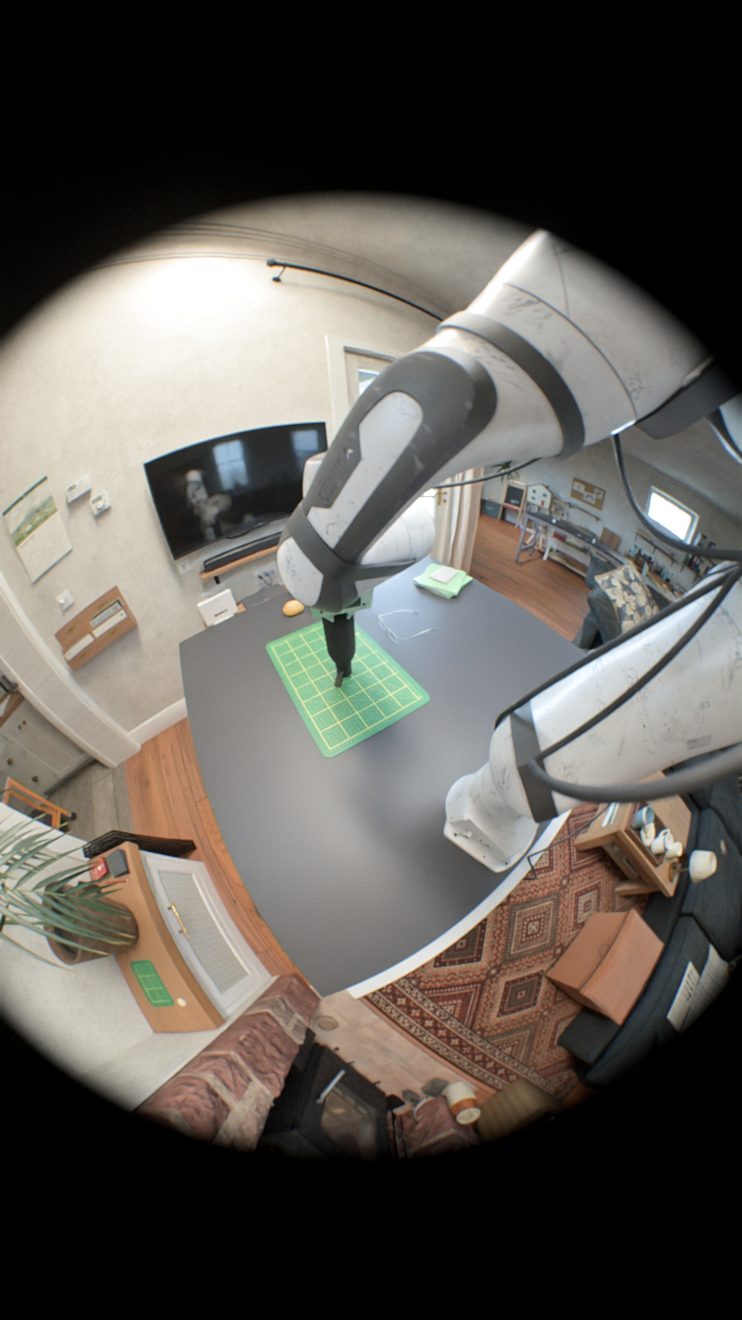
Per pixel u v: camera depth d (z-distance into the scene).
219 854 0.974
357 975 0.222
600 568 1.271
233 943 0.586
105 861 0.429
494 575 2.659
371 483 0.108
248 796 0.477
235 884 0.873
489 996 0.339
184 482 0.699
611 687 0.106
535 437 0.058
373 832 0.421
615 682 0.104
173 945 0.323
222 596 1.149
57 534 0.445
